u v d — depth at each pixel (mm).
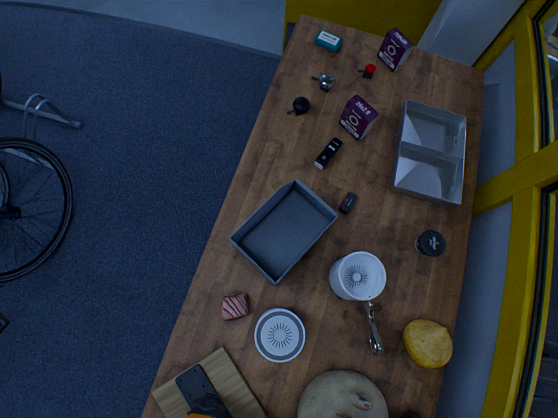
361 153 919
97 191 1694
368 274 748
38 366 1407
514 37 1015
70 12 2105
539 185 744
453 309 791
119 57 1977
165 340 1477
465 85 1011
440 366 682
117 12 2104
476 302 877
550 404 1395
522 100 892
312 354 752
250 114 1866
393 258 828
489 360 735
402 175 898
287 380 732
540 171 738
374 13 1582
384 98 981
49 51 1991
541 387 1429
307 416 635
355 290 736
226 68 1963
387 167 908
